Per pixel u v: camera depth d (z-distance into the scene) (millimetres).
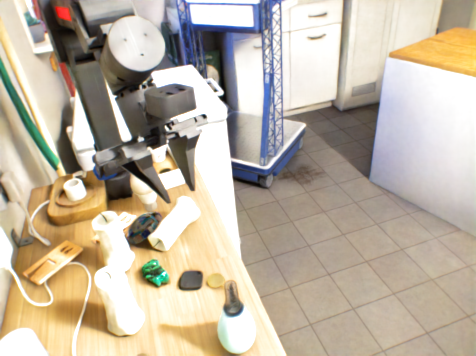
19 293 685
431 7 2865
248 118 2742
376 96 3141
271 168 2239
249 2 1828
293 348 1455
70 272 718
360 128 2858
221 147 1415
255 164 2226
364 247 1857
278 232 1993
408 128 1930
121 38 402
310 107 3165
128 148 453
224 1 1892
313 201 2183
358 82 3008
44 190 958
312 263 1799
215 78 3002
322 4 2657
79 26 449
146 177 503
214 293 651
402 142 1994
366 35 2810
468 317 1504
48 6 630
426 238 1874
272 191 2293
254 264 1823
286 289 1686
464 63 1666
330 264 1785
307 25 2703
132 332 588
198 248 743
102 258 742
